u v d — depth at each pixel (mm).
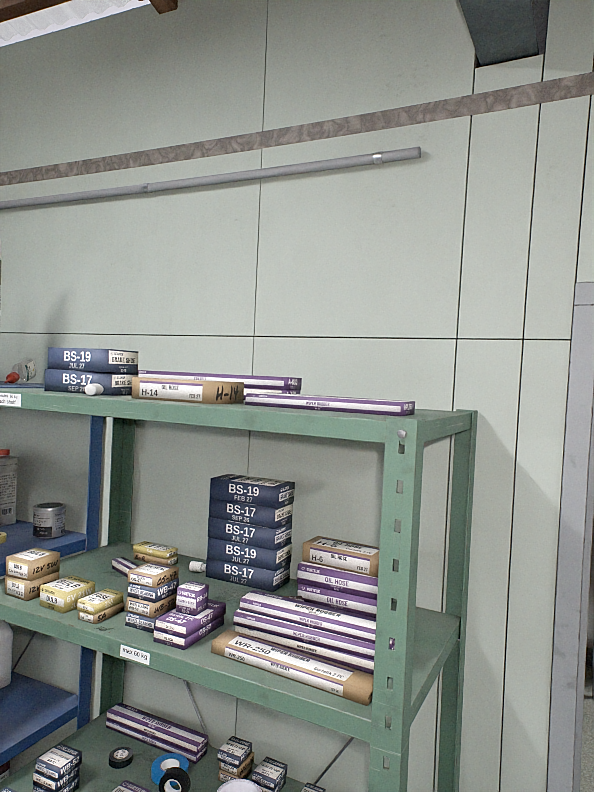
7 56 1697
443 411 1086
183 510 1442
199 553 1421
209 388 952
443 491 1155
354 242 1233
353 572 1118
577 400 1041
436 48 1153
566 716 1057
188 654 921
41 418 1660
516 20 981
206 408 876
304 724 1299
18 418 1701
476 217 1123
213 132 1389
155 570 1020
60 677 1634
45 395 1028
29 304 1676
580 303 1037
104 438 1555
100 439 1535
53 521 1506
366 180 1219
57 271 1625
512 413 1096
